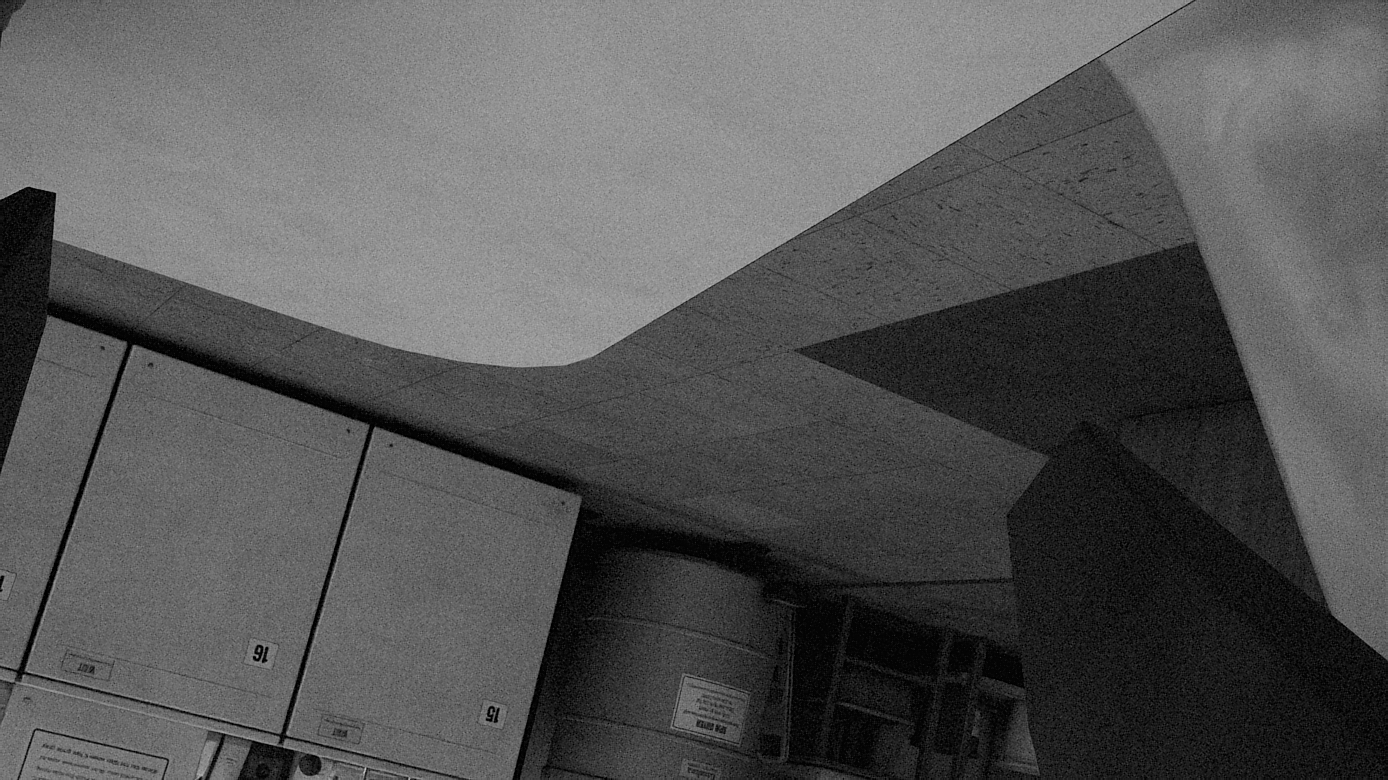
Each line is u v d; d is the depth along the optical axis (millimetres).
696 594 4749
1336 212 644
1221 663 82
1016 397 2839
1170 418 2711
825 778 5218
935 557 4373
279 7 316
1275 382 656
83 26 347
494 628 4283
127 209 470
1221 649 82
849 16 270
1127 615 90
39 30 354
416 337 536
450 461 4282
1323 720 75
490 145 361
